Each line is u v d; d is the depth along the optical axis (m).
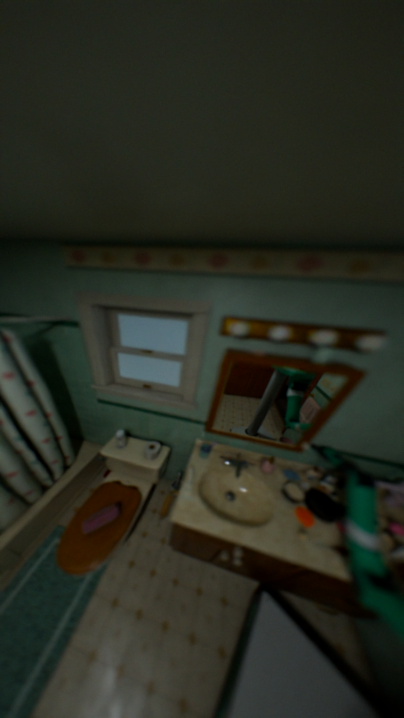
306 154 0.257
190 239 0.600
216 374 0.862
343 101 0.192
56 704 0.650
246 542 0.698
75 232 0.631
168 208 0.427
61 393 1.262
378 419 0.775
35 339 1.038
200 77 0.183
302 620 0.881
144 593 0.919
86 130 0.251
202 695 0.687
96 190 0.384
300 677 0.633
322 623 0.877
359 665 0.777
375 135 0.223
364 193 0.322
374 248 0.505
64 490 1.170
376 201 0.339
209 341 0.781
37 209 0.490
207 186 0.341
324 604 0.860
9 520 0.895
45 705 0.646
